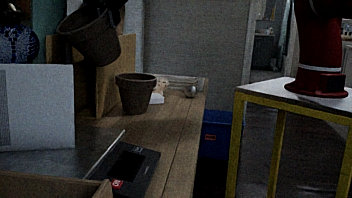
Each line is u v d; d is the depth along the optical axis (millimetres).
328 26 1052
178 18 2944
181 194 505
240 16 2879
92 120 823
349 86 4393
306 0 991
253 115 4191
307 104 990
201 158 2815
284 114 1442
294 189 2395
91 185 245
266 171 2652
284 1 8217
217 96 3076
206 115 3078
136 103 876
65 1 875
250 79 6752
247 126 3741
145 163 558
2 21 667
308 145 3274
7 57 660
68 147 551
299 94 1090
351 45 4574
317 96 1063
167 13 2945
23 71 502
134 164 543
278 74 7596
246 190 2338
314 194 2340
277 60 8372
